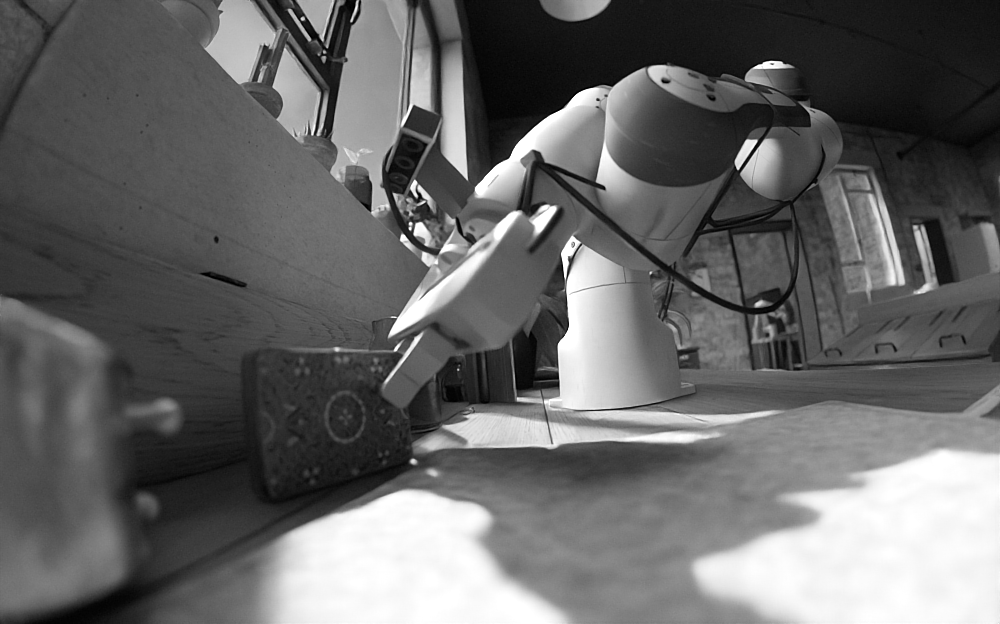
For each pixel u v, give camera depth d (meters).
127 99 0.136
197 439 0.174
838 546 0.057
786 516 0.082
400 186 0.295
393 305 0.625
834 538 0.061
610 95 0.234
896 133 3.559
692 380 0.566
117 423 0.053
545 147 0.296
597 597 0.068
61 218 0.102
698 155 0.202
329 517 0.121
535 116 3.816
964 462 0.058
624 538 0.096
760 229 3.626
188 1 0.189
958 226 3.223
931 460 0.071
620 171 0.249
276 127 0.309
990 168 3.022
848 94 3.050
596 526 0.108
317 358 0.183
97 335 0.115
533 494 0.147
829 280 3.269
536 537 0.105
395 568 0.087
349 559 0.089
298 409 0.165
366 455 0.198
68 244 0.099
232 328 0.225
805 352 3.409
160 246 0.176
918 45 1.948
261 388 0.149
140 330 0.144
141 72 0.142
